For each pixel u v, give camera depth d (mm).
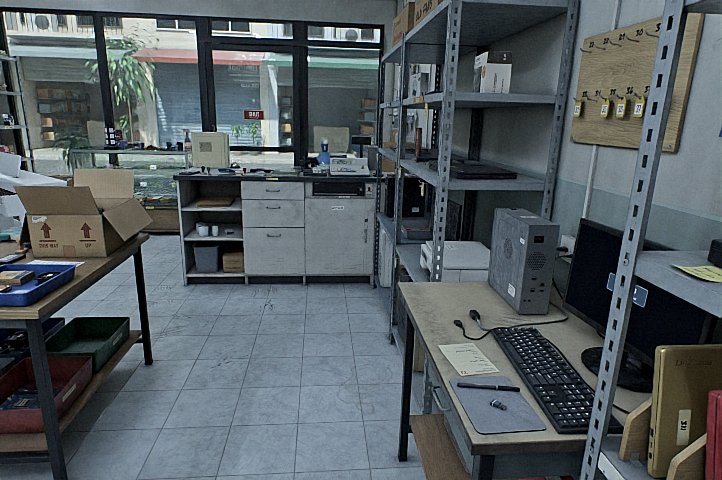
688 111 1128
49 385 1591
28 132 5139
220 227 3990
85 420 2081
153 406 2193
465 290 1682
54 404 1622
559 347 1276
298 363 2607
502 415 971
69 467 1806
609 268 1166
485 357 1209
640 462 767
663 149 1191
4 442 1649
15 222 4262
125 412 2144
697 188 1100
